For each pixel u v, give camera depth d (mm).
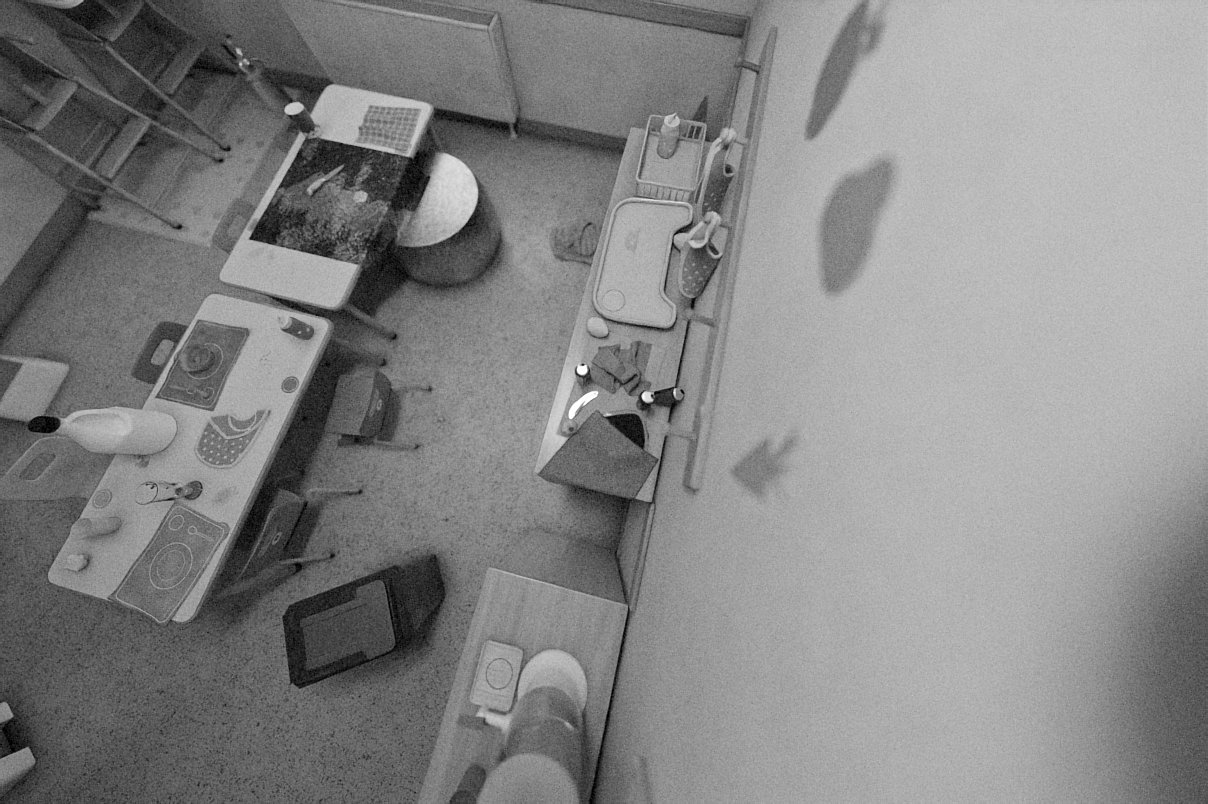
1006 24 243
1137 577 130
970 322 217
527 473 1863
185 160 2219
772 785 291
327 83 2432
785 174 621
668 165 1376
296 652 1267
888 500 245
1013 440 179
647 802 531
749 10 1553
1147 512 131
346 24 1908
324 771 1549
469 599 1716
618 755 799
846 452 298
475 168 2349
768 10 1189
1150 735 119
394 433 1914
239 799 1524
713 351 749
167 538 1319
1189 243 137
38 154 2042
